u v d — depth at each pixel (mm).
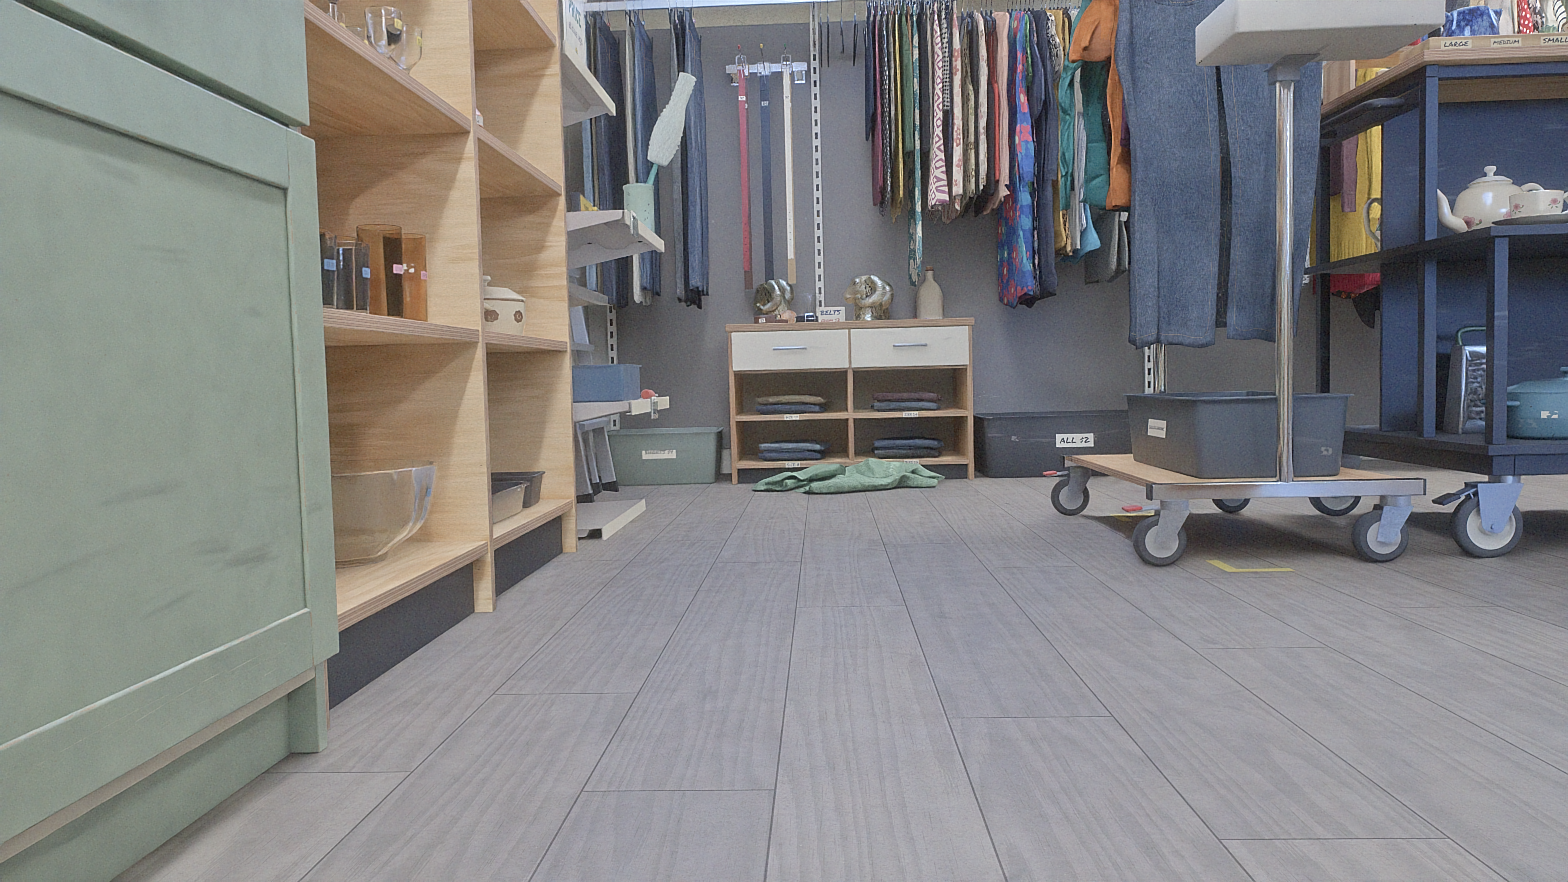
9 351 677
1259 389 4170
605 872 828
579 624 1679
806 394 4090
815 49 4153
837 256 4217
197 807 950
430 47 1738
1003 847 853
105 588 762
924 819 911
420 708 1262
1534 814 890
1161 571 1992
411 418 1773
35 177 703
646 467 3879
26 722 684
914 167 3730
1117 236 3478
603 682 1351
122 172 791
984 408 4223
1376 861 813
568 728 1175
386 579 1444
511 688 1335
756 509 3090
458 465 1774
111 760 754
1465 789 945
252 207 971
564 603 1842
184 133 858
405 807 966
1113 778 991
